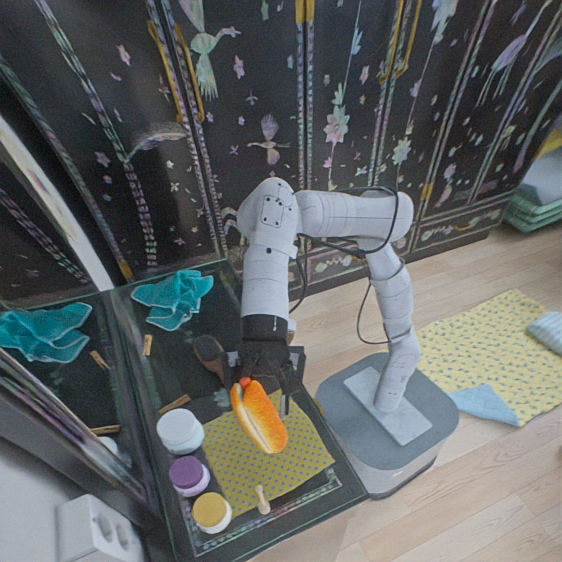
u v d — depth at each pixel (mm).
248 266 511
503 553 1286
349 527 1338
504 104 1759
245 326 508
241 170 1406
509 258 2336
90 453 436
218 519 603
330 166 1552
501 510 1375
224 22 1155
